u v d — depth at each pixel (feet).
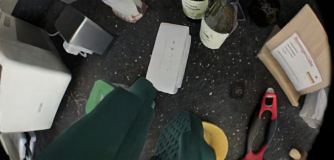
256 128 0.762
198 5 0.762
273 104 0.773
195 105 0.962
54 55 1.157
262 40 0.896
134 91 0.168
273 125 0.724
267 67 0.847
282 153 0.683
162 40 0.769
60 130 1.209
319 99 0.493
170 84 0.729
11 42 0.600
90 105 0.741
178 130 0.204
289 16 0.740
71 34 0.744
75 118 1.171
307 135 0.604
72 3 1.415
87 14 1.302
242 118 0.866
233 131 0.867
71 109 1.194
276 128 0.763
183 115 0.231
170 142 0.194
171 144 0.186
